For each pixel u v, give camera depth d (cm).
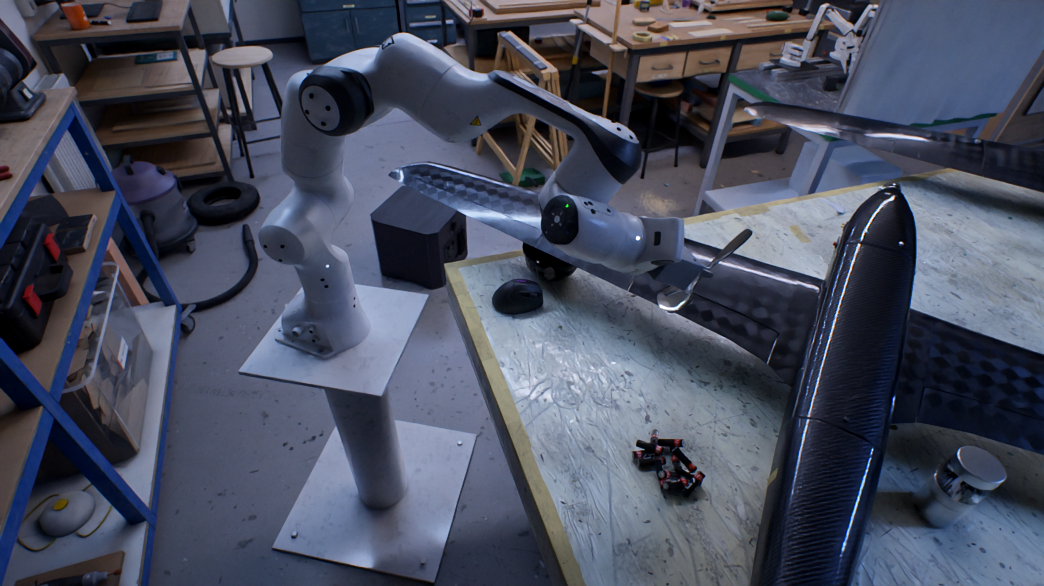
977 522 89.5
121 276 212.9
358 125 83.2
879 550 85.6
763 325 106.3
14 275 129.1
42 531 148.8
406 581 159.0
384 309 137.7
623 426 102.1
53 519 146.6
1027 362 97.0
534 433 100.5
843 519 74.7
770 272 115.0
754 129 351.9
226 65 295.0
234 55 305.7
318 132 91.8
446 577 160.1
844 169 258.7
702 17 322.4
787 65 248.3
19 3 245.7
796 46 246.4
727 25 310.6
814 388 89.6
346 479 181.6
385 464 160.2
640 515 89.0
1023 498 92.9
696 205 297.7
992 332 123.8
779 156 371.2
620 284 116.2
